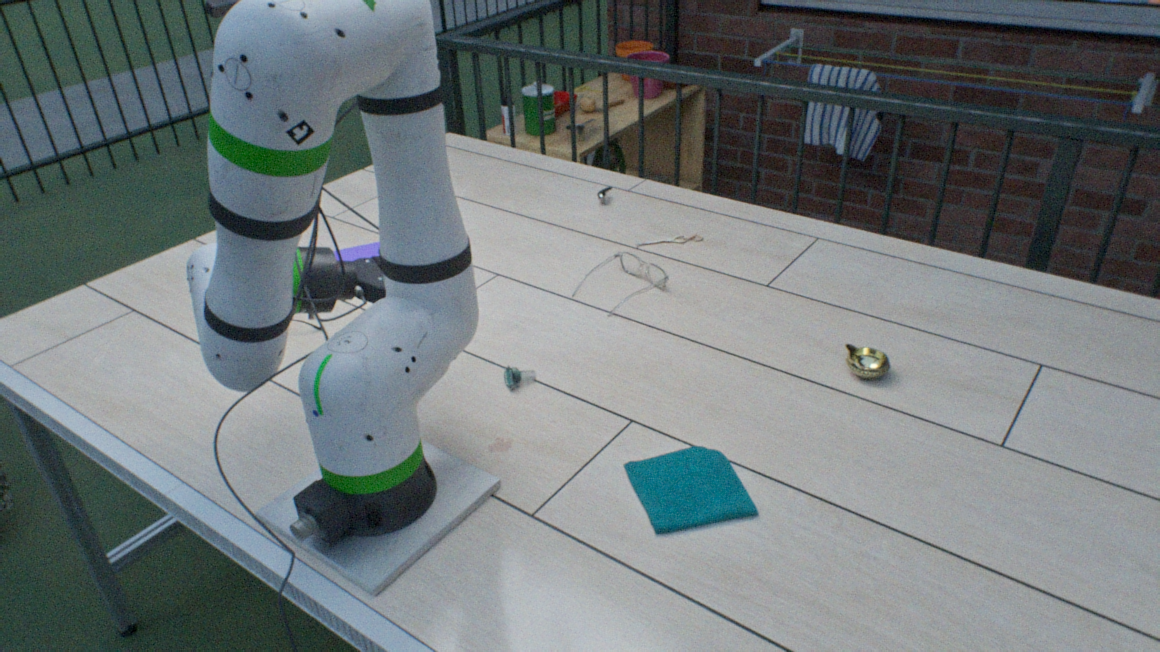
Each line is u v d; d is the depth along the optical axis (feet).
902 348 4.816
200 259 3.875
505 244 6.111
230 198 3.025
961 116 5.684
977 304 5.186
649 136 10.531
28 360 5.037
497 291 5.536
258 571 3.730
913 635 3.208
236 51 2.667
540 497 3.900
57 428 4.630
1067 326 4.947
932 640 3.187
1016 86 9.574
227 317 3.432
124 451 4.309
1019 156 9.892
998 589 3.376
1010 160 9.959
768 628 3.255
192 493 4.026
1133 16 8.798
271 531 3.583
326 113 2.902
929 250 5.798
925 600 3.341
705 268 5.699
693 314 5.207
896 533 3.640
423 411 4.479
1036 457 4.014
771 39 10.862
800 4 10.575
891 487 3.877
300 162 2.958
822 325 5.049
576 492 3.920
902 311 5.149
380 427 3.446
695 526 3.694
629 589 3.435
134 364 4.960
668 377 4.659
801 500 3.826
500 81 8.764
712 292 5.425
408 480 3.671
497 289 5.558
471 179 7.171
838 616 3.291
